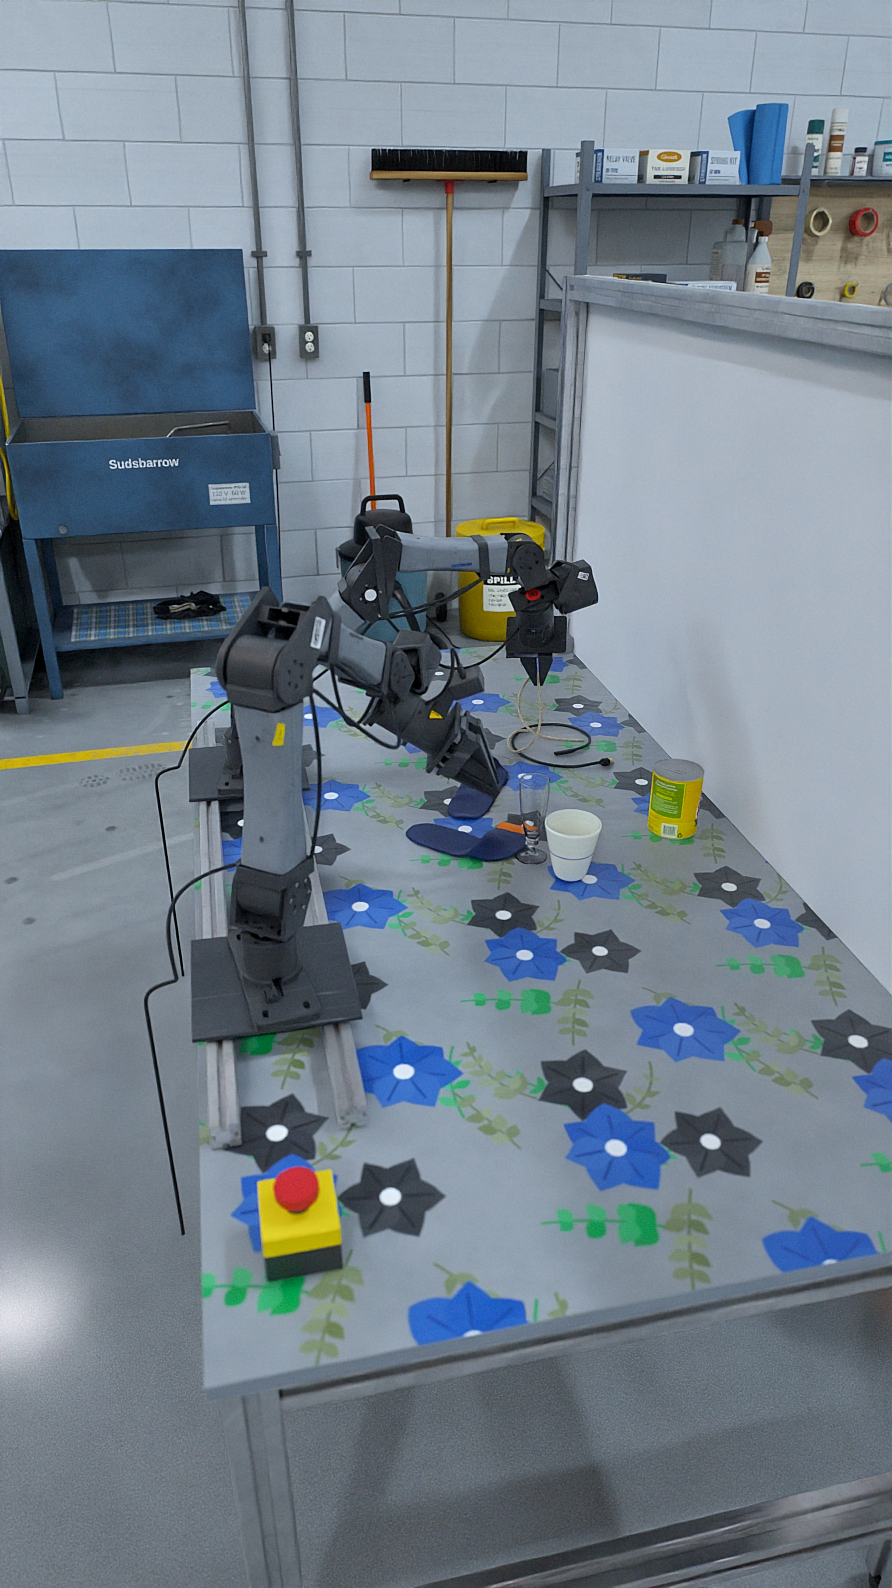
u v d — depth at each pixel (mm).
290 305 4158
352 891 1493
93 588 4461
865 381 1221
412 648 1391
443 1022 1246
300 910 1218
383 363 4341
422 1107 1125
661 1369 1626
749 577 1532
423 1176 1043
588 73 4049
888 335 1124
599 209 4279
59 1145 2024
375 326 4269
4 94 3639
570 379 2107
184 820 3142
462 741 1393
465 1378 1613
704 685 1712
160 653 4386
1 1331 1682
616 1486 1474
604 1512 1444
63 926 2662
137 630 4051
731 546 1576
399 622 4173
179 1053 2251
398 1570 1382
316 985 1249
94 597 4478
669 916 1439
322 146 3941
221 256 3972
